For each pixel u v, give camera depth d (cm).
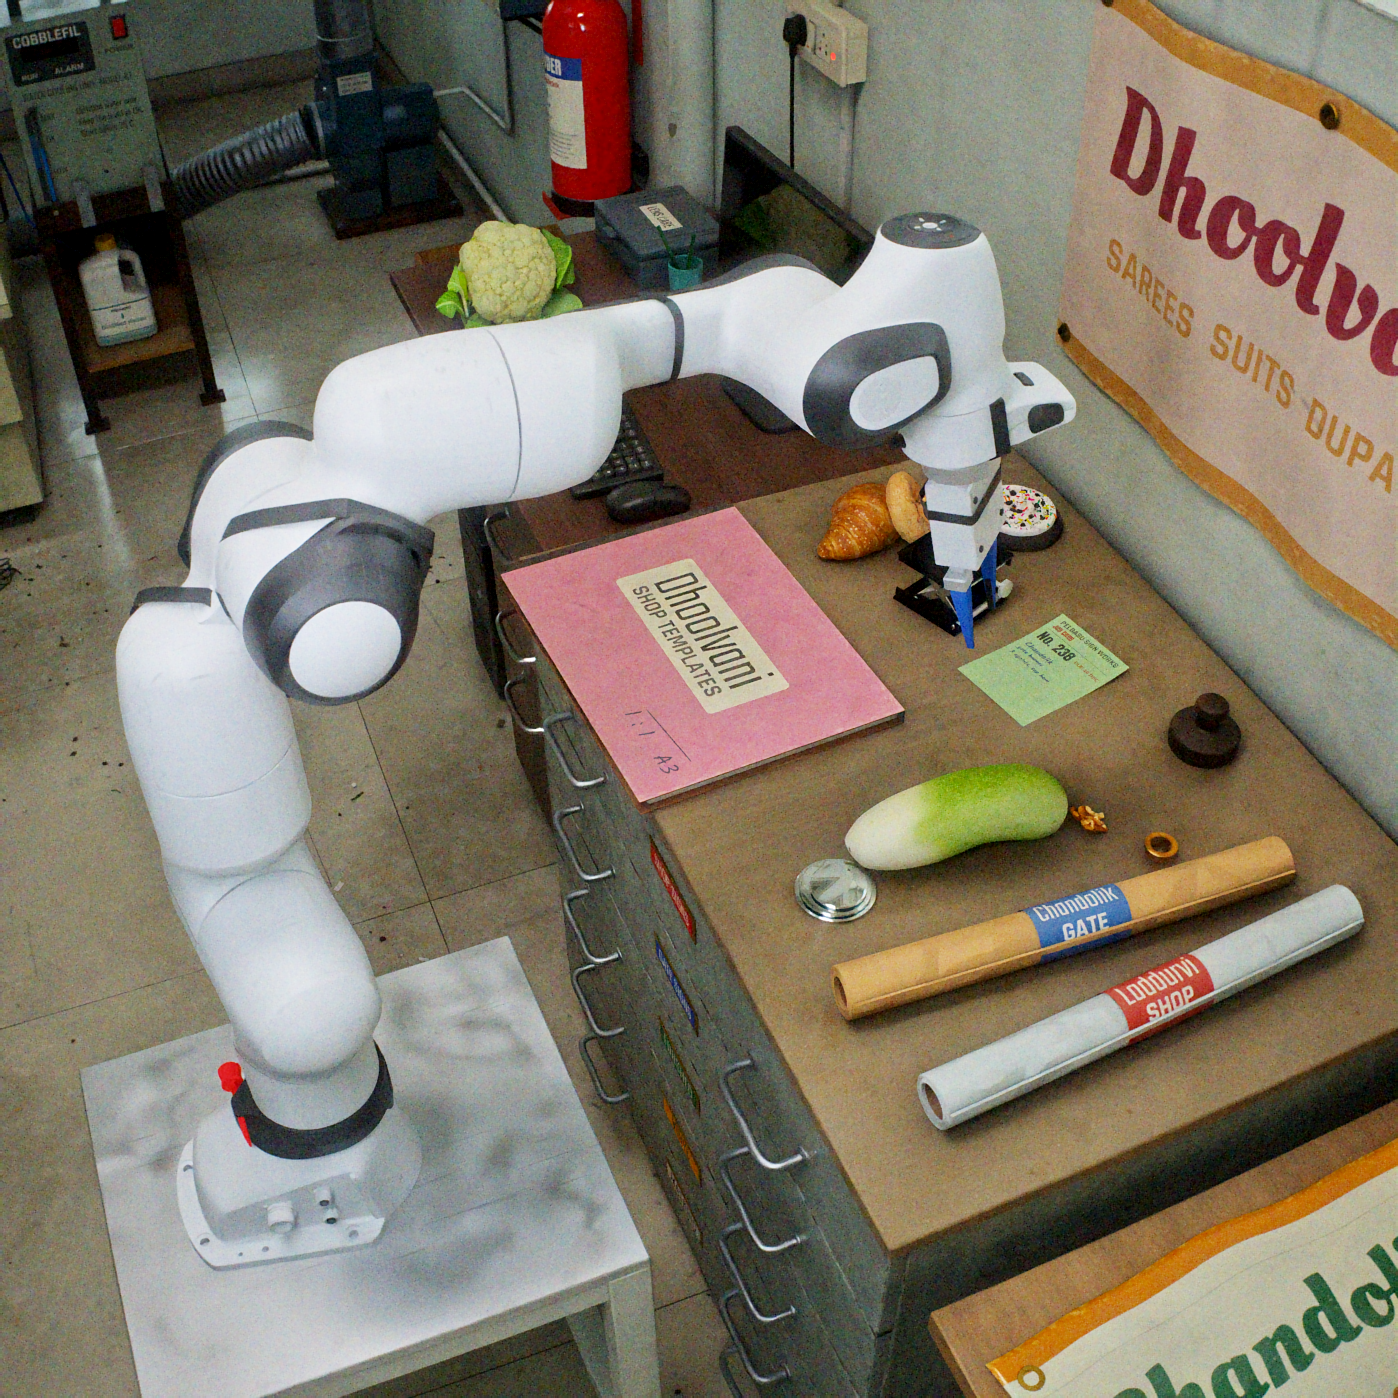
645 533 179.5
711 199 272.6
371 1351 125.3
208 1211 130.0
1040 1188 119.9
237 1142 129.3
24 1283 202.4
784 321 107.5
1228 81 139.6
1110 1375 115.7
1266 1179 128.3
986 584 129.9
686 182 268.6
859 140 215.5
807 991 134.2
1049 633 168.2
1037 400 113.8
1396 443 133.2
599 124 263.5
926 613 170.7
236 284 412.6
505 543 231.7
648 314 107.8
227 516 94.3
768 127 243.1
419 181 437.0
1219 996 129.6
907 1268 120.7
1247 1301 119.9
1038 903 141.1
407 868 259.1
